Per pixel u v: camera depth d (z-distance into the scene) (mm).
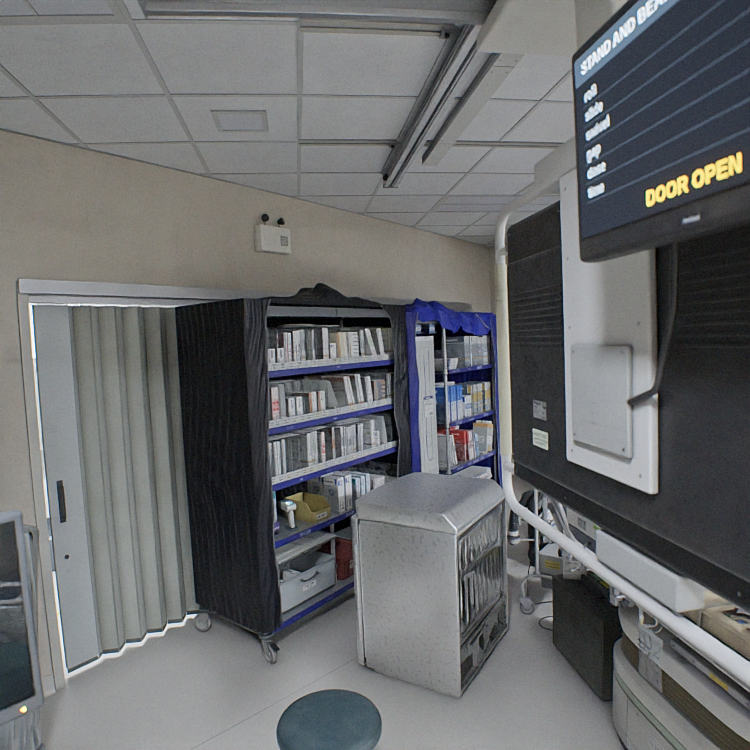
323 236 4626
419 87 2503
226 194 3819
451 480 3312
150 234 3358
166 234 3447
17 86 2246
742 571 816
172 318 3565
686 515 937
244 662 3133
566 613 2967
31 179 2801
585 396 1194
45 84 2260
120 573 3299
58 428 2980
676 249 893
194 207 3611
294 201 4351
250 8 1328
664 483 993
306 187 4077
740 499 816
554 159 1306
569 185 1232
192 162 3385
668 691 2011
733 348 817
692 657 1882
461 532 2702
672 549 1052
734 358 816
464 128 2868
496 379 5478
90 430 3133
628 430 1046
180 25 1906
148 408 3441
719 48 598
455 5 1373
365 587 2951
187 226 3569
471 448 5220
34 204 2816
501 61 2157
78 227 3004
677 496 959
